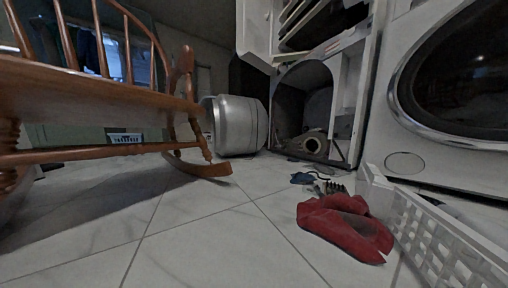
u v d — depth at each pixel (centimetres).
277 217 30.8
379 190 29.6
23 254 19.4
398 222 23.8
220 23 204.2
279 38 118.0
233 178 57.8
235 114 84.7
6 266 17.3
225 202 37.4
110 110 29.1
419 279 17.0
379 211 30.0
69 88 18.5
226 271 18.4
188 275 17.7
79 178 55.1
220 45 257.0
